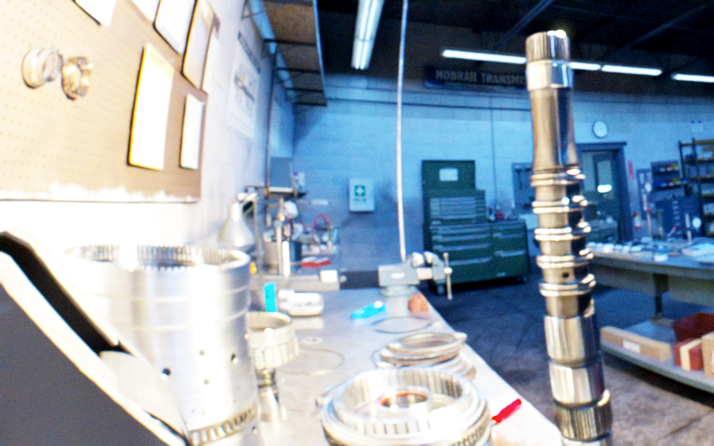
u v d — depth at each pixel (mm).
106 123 636
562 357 285
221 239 997
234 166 2008
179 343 263
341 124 5301
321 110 5186
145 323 238
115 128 680
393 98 5880
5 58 298
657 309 3021
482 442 403
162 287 268
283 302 1260
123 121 726
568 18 7110
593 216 10714
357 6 5661
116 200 679
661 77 8877
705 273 1900
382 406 418
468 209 5522
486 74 6833
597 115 7932
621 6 6849
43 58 371
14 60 319
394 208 5371
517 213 6405
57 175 424
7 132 298
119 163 689
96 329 77
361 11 3858
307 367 738
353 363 819
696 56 10058
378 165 5440
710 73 10167
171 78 1046
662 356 2153
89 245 283
